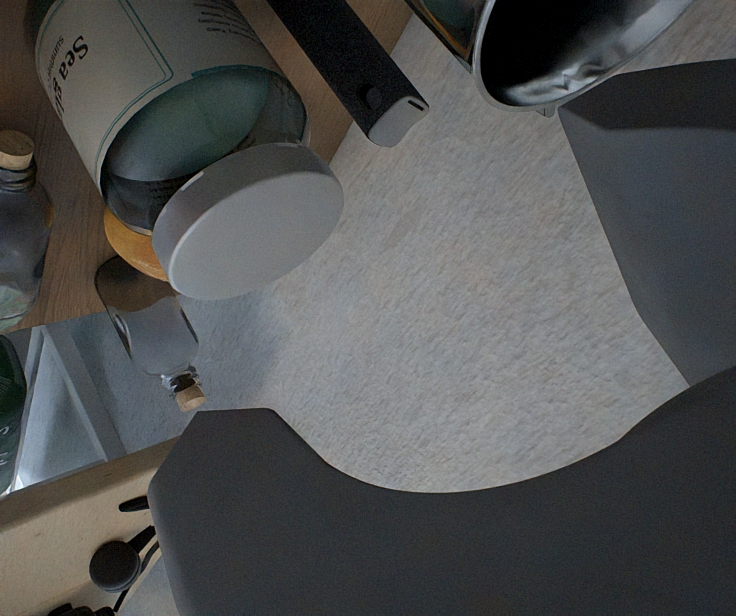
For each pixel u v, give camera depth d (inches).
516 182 13.57
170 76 8.27
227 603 2.83
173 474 4.07
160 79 8.27
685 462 2.16
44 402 44.28
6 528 15.79
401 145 15.67
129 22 8.61
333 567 2.60
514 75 7.35
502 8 7.93
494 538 2.32
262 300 21.64
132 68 8.39
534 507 2.32
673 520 2.06
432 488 17.55
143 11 8.68
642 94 4.14
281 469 3.26
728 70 3.74
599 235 12.49
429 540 2.45
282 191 8.42
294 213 9.02
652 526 2.08
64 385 40.05
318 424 20.84
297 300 20.19
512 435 15.13
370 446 19.12
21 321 15.93
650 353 12.26
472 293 15.07
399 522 2.57
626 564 2.04
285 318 20.89
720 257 3.99
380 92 10.36
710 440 2.17
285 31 12.78
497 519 2.36
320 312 19.47
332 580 2.56
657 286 4.85
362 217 17.22
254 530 3.06
